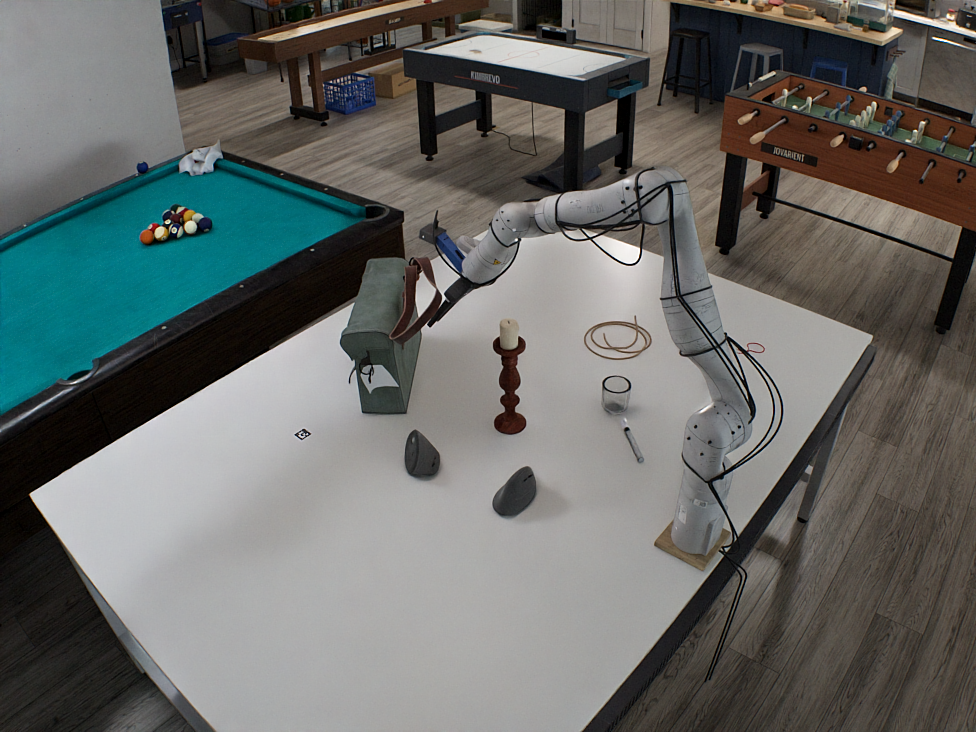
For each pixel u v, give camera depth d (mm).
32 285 2475
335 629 1333
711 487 1309
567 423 1799
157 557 1462
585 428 1783
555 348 2049
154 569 1435
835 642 2083
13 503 1841
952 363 3218
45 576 2308
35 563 2352
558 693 1220
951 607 2129
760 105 3475
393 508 1586
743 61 6087
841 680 1969
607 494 1607
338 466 1691
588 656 1280
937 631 2062
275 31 5744
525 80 4331
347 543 1506
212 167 3246
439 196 4752
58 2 3379
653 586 1402
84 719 1870
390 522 1553
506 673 1256
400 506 1590
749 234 4279
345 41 5753
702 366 1299
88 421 1980
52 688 1944
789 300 3684
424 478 1658
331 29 5597
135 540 1497
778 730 1861
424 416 1830
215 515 1565
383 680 1245
